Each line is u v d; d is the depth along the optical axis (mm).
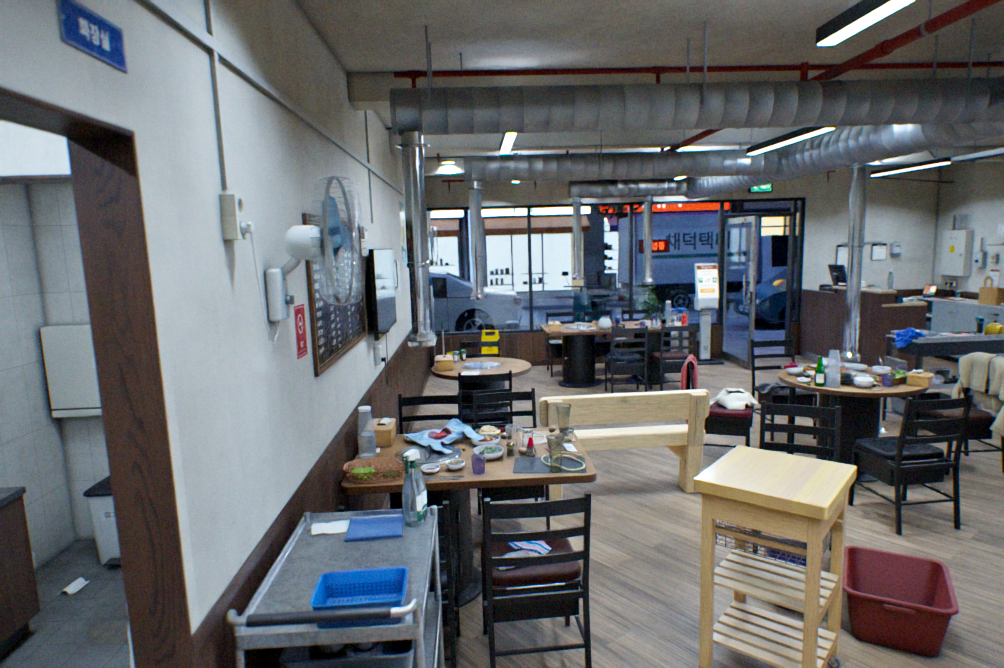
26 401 3677
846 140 4477
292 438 2266
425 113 2954
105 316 1298
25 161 1864
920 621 2679
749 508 2372
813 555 2244
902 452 3773
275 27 2252
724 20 2928
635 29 3015
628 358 7335
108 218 1270
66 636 3048
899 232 9458
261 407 1952
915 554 3576
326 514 2266
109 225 1273
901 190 9366
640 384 8004
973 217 8773
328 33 2939
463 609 3172
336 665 1778
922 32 2495
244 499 1782
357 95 3619
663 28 3013
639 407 4378
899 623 2723
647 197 7834
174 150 1437
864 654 2739
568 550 2790
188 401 1459
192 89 1545
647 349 7963
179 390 1416
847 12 2133
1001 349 5678
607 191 7746
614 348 7229
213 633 1549
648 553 3681
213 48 1644
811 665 2301
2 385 3495
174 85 1449
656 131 5551
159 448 1345
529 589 2602
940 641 2676
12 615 2902
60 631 3091
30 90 968
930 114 3115
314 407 2590
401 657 1774
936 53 3260
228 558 1654
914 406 3691
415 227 3076
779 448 3681
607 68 3347
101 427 3985
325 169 2958
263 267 2021
